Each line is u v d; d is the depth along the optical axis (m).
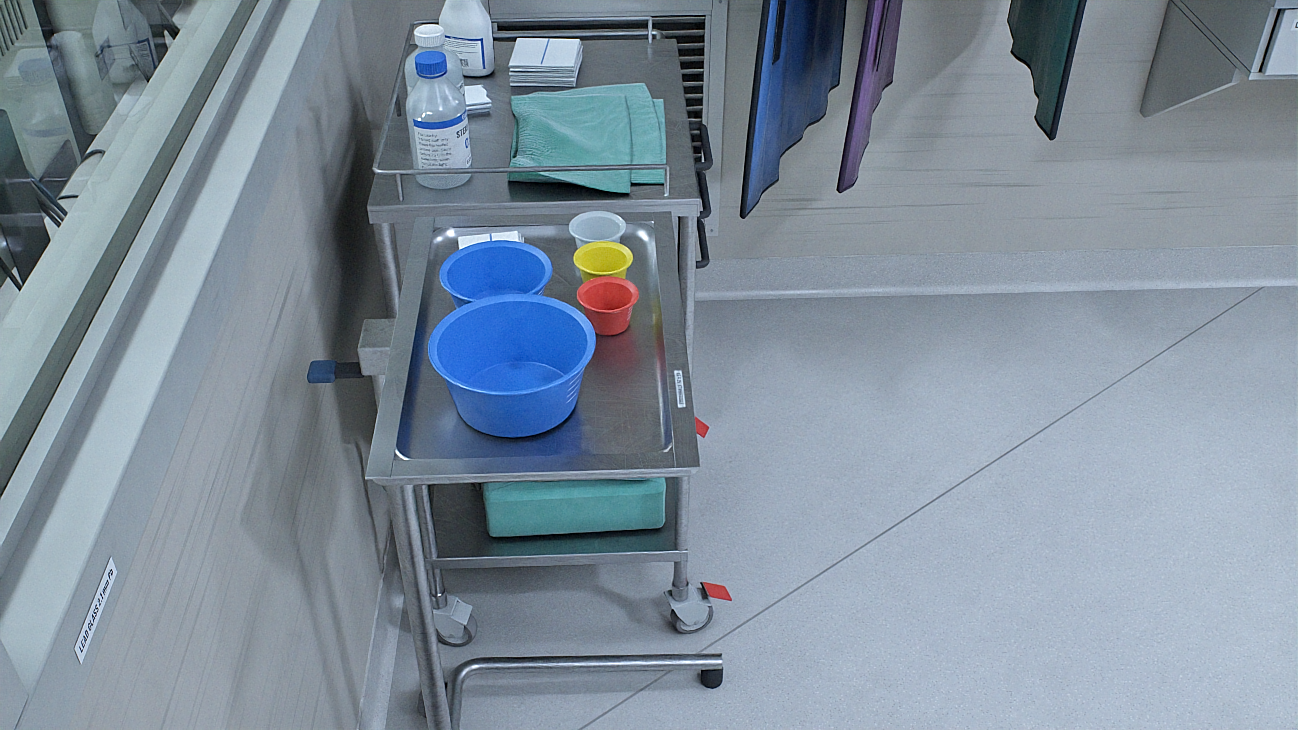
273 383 1.510
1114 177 2.891
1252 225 2.988
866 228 2.947
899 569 2.339
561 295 1.498
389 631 2.215
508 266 1.487
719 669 2.110
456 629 2.154
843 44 2.663
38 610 0.891
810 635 2.216
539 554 2.077
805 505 2.473
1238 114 2.805
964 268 3.025
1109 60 2.712
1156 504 2.474
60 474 1.002
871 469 2.555
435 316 1.465
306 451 1.667
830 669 2.157
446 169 1.640
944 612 2.257
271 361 1.504
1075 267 3.037
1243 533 2.412
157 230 1.257
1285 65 2.283
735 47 2.657
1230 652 2.185
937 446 2.610
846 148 2.173
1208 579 2.319
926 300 3.026
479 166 1.739
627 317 1.427
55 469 1.007
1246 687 2.127
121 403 1.072
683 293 1.767
